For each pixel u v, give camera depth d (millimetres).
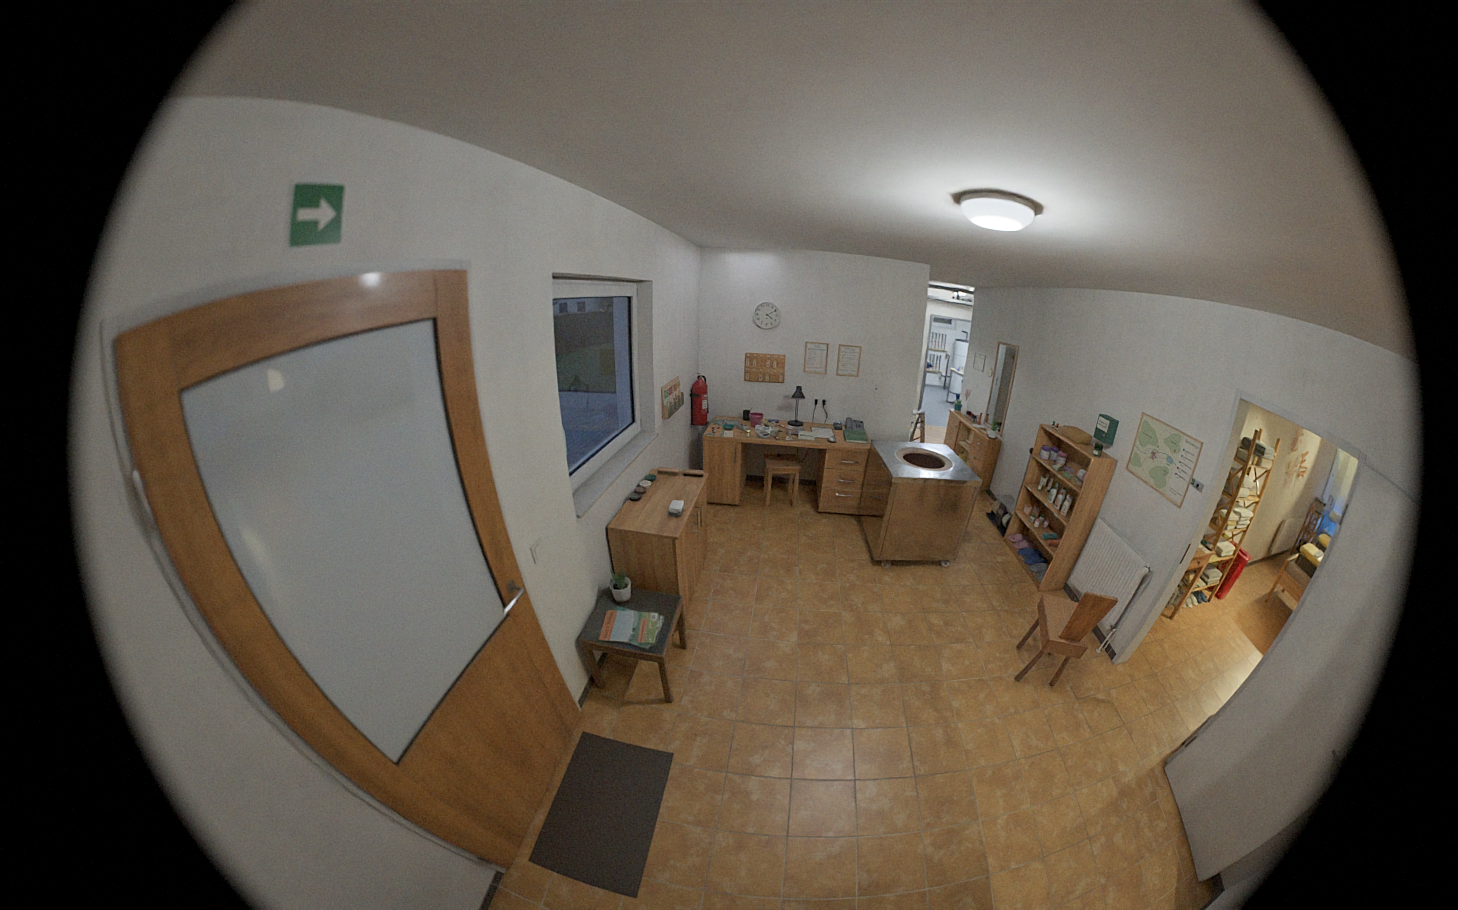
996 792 1119
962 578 2785
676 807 1219
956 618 2370
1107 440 2104
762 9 358
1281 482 1430
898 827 1076
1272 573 1519
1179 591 2023
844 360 3803
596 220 1570
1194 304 1171
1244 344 809
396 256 613
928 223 1761
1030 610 2330
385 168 479
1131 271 1326
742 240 3070
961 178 1017
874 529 3015
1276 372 590
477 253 902
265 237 244
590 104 667
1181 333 1333
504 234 999
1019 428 3574
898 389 3837
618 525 2054
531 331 1263
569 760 1361
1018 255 1975
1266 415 1327
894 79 531
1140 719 1138
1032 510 3079
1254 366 752
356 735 414
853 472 3536
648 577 2134
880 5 307
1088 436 2290
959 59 396
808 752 1527
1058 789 996
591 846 955
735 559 3068
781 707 1799
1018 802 1021
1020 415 3561
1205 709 875
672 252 2742
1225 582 1657
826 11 348
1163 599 1382
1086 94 323
